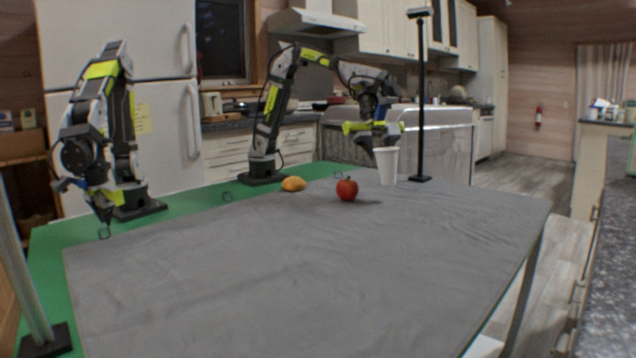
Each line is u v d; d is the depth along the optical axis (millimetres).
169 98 1513
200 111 2100
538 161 4960
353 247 624
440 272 515
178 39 1478
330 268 550
